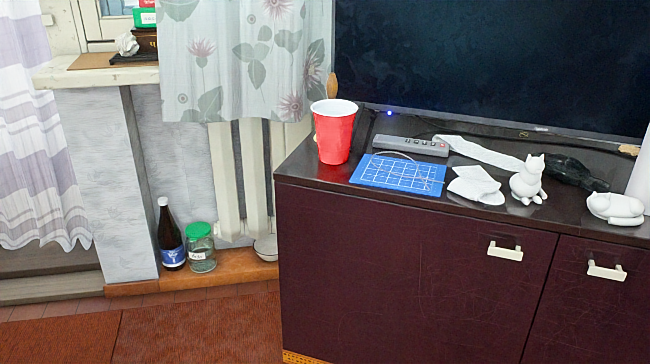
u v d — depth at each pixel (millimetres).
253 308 1624
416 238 940
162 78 1251
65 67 1259
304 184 969
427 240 934
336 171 987
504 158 1040
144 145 1581
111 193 1491
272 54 1234
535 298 914
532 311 930
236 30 1225
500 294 936
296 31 1199
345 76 1107
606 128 970
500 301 944
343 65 1096
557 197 904
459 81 1026
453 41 992
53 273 1727
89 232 1831
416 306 1021
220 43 1214
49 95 1635
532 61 959
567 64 939
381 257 991
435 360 1076
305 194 980
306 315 1147
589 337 914
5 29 1524
